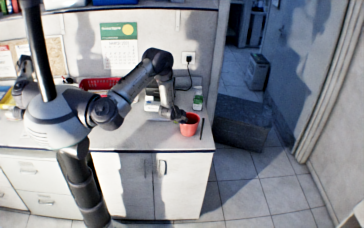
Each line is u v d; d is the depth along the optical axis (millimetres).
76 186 936
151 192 1503
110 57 1562
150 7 1139
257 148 2450
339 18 1573
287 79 2541
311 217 1837
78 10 1116
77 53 1531
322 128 2077
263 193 2070
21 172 1325
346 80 1731
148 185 1457
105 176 1390
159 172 1324
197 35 1512
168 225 1813
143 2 1197
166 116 943
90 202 1026
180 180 1440
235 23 4798
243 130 2382
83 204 1025
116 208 1612
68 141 710
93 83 1633
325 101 1914
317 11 1862
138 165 1340
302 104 2241
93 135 1299
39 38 584
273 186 2130
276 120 2824
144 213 1663
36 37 576
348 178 1662
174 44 1542
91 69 1611
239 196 2048
